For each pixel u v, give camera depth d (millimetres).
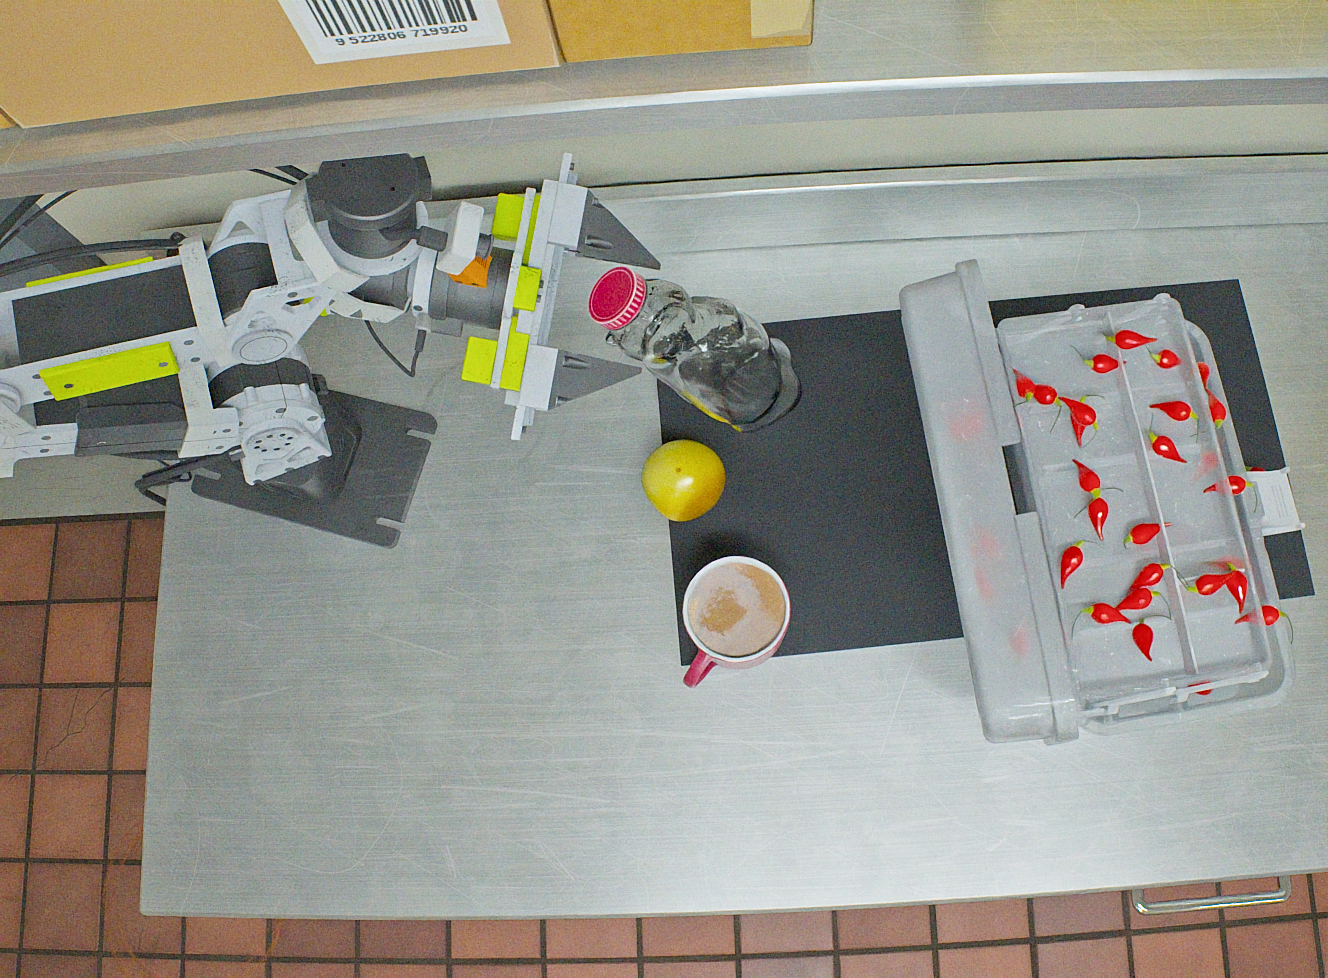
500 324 758
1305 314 981
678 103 435
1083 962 1647
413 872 896
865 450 969
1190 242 1009
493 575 964
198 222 1010
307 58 419
